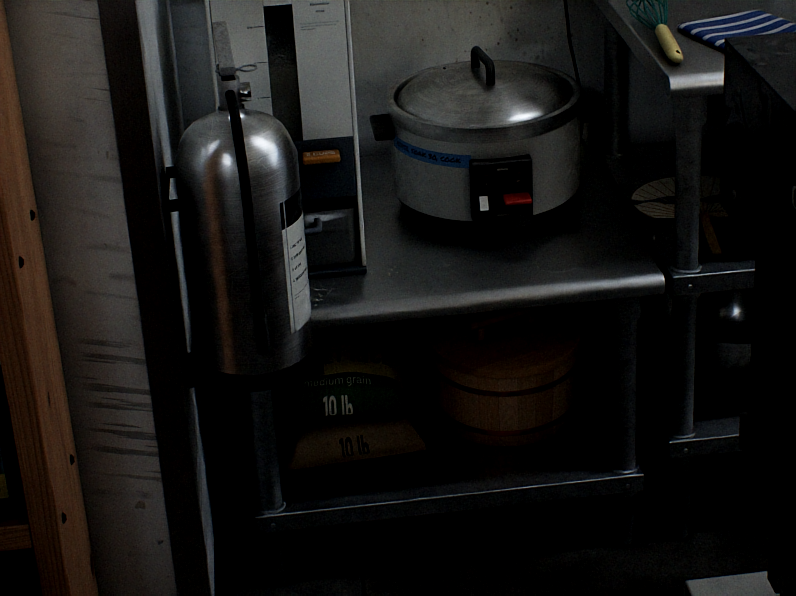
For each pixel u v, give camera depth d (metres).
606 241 2.684
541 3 2.998
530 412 2.819
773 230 1.157
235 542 2.890
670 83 2.420
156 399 2.271
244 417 3.280
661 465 3.051
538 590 2.725
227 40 2.224
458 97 2.681
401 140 2.715
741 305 3.054
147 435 2.295
